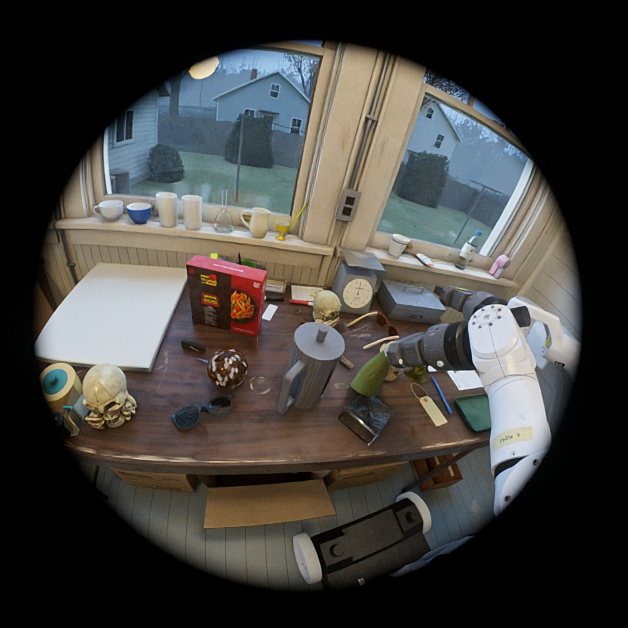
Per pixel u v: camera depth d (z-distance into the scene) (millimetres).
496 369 280
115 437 452
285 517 682
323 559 732
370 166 829
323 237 990
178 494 945
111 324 654
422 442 601
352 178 852
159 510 873
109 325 649
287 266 1078
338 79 644
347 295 940
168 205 794
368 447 566
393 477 1200
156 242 910
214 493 733
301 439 550
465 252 1109
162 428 496
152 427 492
